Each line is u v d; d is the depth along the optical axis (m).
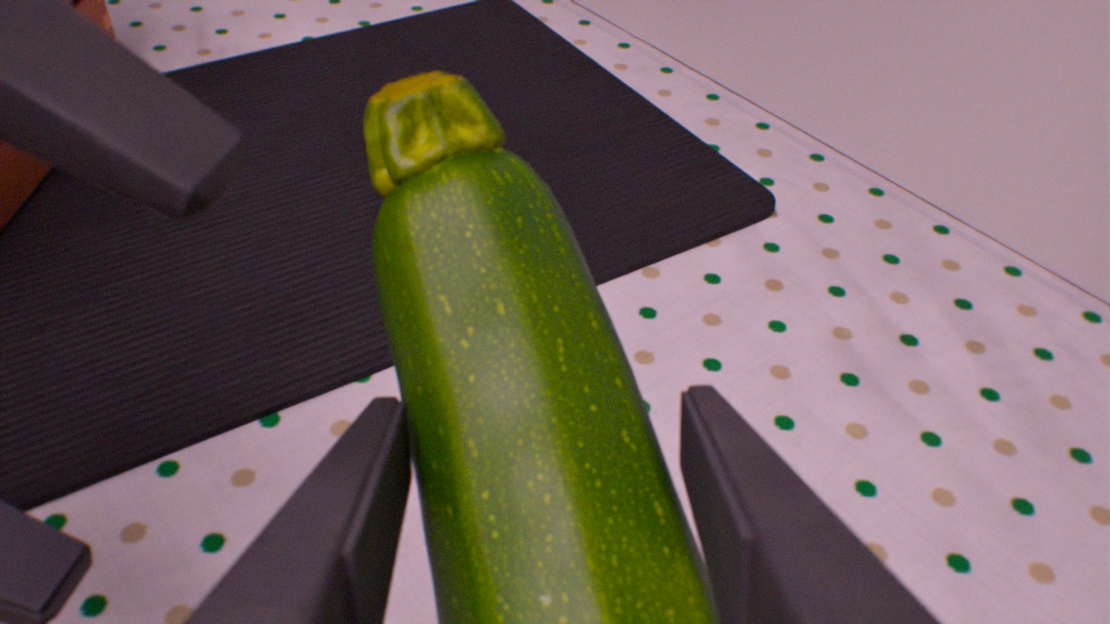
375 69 0.588
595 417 0.137
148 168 0.095
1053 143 0.439
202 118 0.105
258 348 0.404
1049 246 0.462
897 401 0.399
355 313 0.423
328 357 0.402
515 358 0.138
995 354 0.422
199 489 0.354
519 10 0.657
